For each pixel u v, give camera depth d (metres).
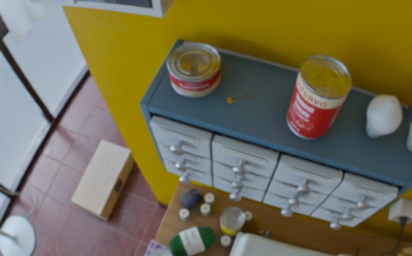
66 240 1.704
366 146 0.439
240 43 0.531
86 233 1.732
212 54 0.499
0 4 1.256
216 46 0.559
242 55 0.547
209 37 0.546
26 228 1.716
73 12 0.610
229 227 0.902
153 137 0.591
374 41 0.409
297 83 0.401
